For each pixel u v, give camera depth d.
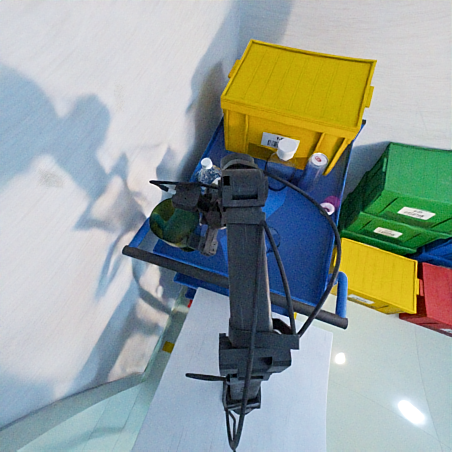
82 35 0.434
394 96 1.154
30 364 0.561
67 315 0.599
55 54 0.402
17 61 0.366
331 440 1.343
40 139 0.405
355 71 0.844
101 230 0.610
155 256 0.650
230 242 0.356
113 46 0.490
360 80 0.825
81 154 0.483
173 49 0.674
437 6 0.955
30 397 0.610
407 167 1.246
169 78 0.692
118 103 0.535
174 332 1.521
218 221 0.500
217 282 0.626
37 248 0.460
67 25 0.413
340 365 1.468
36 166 0.411
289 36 1.077
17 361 0.529
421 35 1.000
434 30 0.990
